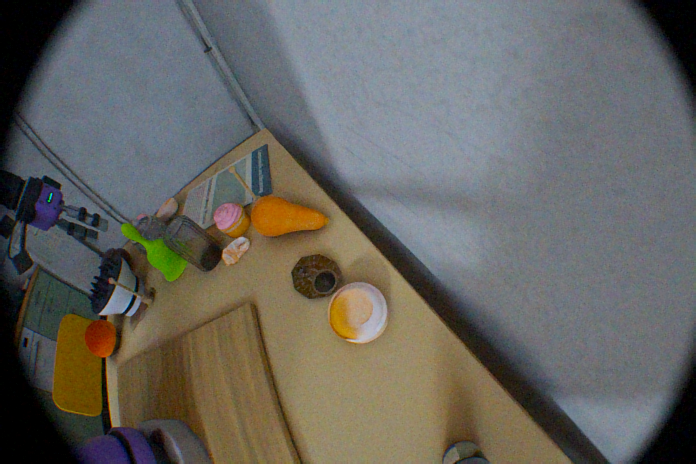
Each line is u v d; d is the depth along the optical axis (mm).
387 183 253
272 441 191
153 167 1776
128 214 1824
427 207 206
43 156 869
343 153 317
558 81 53
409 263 388
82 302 1217
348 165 334
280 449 185
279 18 183
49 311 815
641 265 52
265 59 326
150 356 288
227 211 375
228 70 894
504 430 157
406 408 200
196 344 284
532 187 93
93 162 1316
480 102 89
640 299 56
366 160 261
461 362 212
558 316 119
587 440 129
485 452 150
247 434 199
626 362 70
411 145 164
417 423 188
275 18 189
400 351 237
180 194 590
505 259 146
